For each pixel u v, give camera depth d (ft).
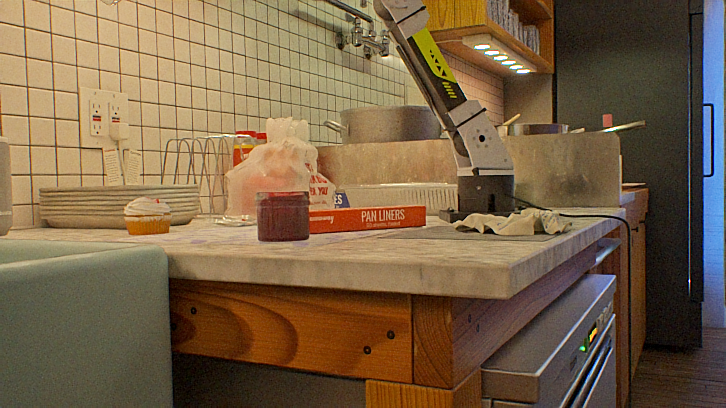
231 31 5.291
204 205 4.997
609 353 3.868
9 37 3.579
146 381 2.024
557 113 12.254
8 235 3.181
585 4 11.927
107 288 1.891
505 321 2.378
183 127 4.794
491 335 2.215
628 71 11.640
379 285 1.847
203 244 2.445
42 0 3.760
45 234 3.191
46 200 3.608
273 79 5.817
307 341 2.089
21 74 3.642
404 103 8.433
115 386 1.916
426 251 2.023
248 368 2.618
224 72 5.212
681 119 11.280
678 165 11.337
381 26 7.819
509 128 5.899
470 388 2.018
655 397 9.319
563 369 2.563
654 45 11.423
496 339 2.270
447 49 9.734
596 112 11.927
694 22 11.116
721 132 13.246
